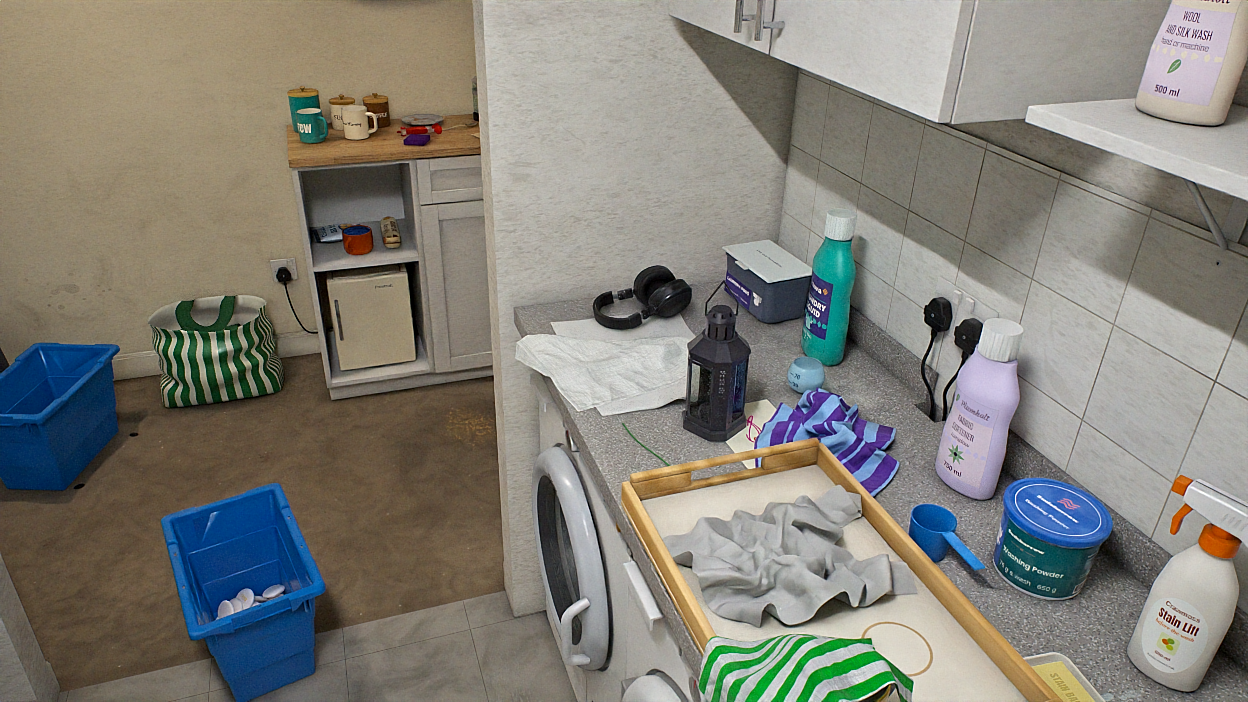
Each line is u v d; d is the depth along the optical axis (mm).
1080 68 991
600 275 1873
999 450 1247
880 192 1585
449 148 2807
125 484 2688
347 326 3046
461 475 2770
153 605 2260
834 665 869
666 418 1465
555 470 1685
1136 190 1093
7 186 2824
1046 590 1110
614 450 1381
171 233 3059
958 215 1398
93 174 2891
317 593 1914
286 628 1948
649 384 1554
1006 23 930
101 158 2878
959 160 1378
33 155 2808
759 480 1275
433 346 3122
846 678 864
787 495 1246
